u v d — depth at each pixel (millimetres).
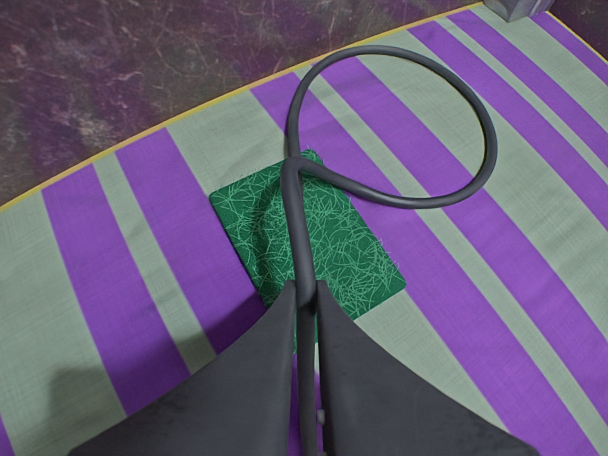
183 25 166
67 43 137
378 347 74
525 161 217
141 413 51
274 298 162
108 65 159
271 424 51
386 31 263
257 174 190
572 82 260
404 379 61
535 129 231
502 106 238
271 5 186
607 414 152
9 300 159
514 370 161
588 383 159
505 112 235
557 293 180
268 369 65
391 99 231
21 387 142
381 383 60
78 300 163
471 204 200
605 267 188
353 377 62
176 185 193
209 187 194
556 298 178
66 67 146
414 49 256
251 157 204
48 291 163
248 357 69
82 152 191
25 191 185
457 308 173
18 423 135
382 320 169
